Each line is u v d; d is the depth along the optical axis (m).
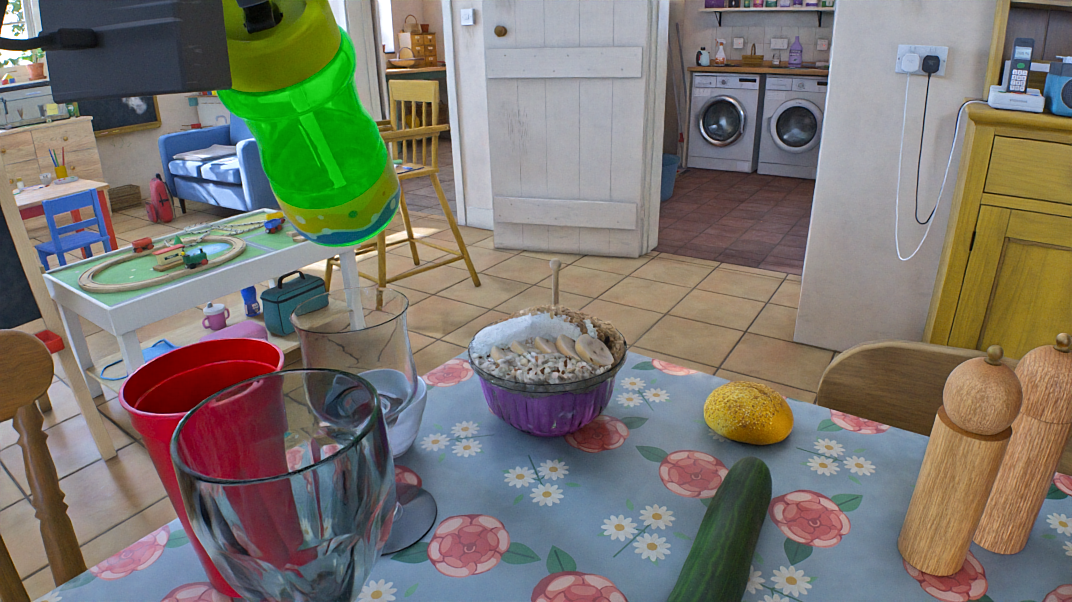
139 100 4.815
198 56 0.217
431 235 3.766
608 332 0.542
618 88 2.960
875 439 0.508
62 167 3.246
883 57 1.848
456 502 0.450
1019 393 0.319
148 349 2.106
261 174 3.754
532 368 0.476
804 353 2.248
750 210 4.184
